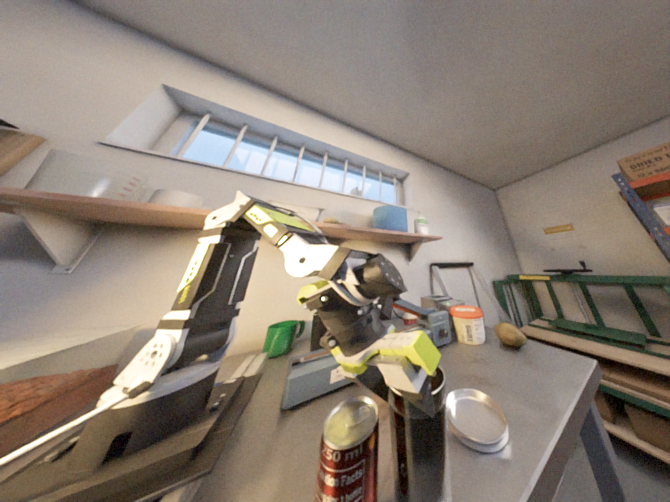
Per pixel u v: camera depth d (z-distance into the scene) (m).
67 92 0.480
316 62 0.743
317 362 0.313
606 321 1.157
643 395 0.678
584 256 1.302
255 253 0.306
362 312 0.184
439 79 0.826
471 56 0.740
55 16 0.523
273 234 0.226
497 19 0.631
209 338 0.227
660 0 0.598
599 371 0.360
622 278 0.908
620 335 0.896
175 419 0.191
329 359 0.323
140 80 0.580
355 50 0.706
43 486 0.144
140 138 0.577
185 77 0.660
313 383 0.287
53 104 0.458
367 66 0.764
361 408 0.166
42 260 0.371
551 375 0.329
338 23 0.628
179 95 0.654
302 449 0.208
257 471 0.187
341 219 0.803
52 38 0.503
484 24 0.643
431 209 1.225
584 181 1.377
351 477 0.122
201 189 0.563
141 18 0.599
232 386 0.263
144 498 0.142
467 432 0.222
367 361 0.164
